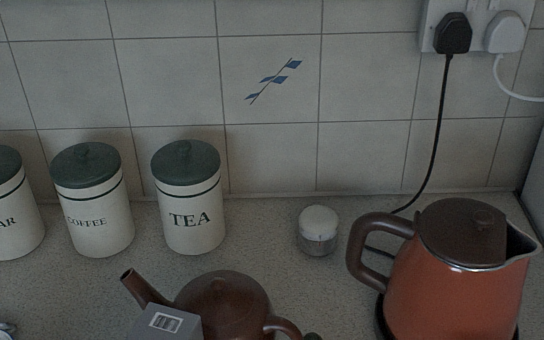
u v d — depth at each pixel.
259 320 0.689
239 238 0.943
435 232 0.674
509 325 0.692
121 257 0.913
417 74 0.884
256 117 0.924
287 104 0.911
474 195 1.019
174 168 0.831
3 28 0.823
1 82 0.875
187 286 0.727
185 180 0.819
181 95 0.897
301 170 0.992
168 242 0.921
